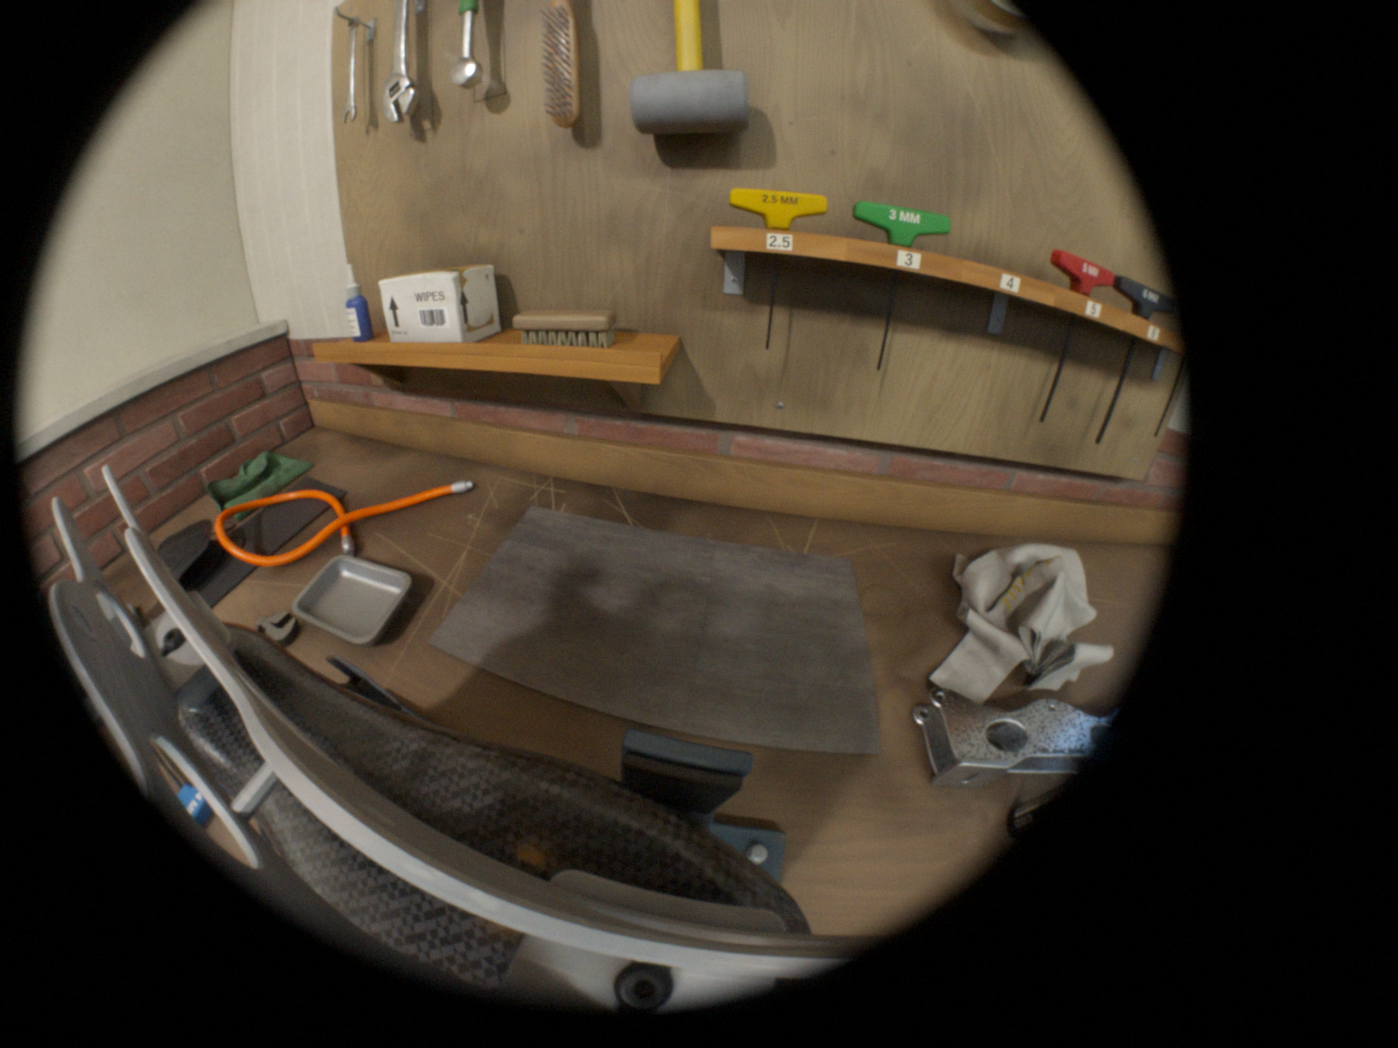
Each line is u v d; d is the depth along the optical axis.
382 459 0.634
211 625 0.097
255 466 0.563
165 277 0.479
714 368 0.413
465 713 0.260
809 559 0.398
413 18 0.303
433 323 0.392
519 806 0.074
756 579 0.382
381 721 0.099
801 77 0.247
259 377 0.661
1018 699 0.183
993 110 0.182
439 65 0.333
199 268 0.553
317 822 0.061
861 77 0.225
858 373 0.359
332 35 0.331
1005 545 0.354
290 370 0.735
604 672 0.298
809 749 0.214
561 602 0.370
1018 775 0.127
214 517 0.461
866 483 0.419
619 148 0.336
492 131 0.362
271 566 0.387
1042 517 0.332
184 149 0.421
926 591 0.327
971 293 0.275
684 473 0.501
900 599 0.327
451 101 0.354
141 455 0.413
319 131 0.452
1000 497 0.352
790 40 0.231
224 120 0.479
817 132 0.268
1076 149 0.150
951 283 0.281
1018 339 0.268
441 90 0.349
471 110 0.354
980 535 0.381
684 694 0.274
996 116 0.184
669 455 0.496
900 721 0.214
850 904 0.102
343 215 0.476
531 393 0.509
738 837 0.160
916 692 0.232
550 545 0.446
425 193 0.422
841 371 0.365
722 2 0.229
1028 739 0.131
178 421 0.488
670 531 0.464
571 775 0.084
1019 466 0.346
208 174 0.499
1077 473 0.304
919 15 0.166
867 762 0.192
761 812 0.179
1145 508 0.241
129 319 0.419
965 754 0.147
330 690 0.108
